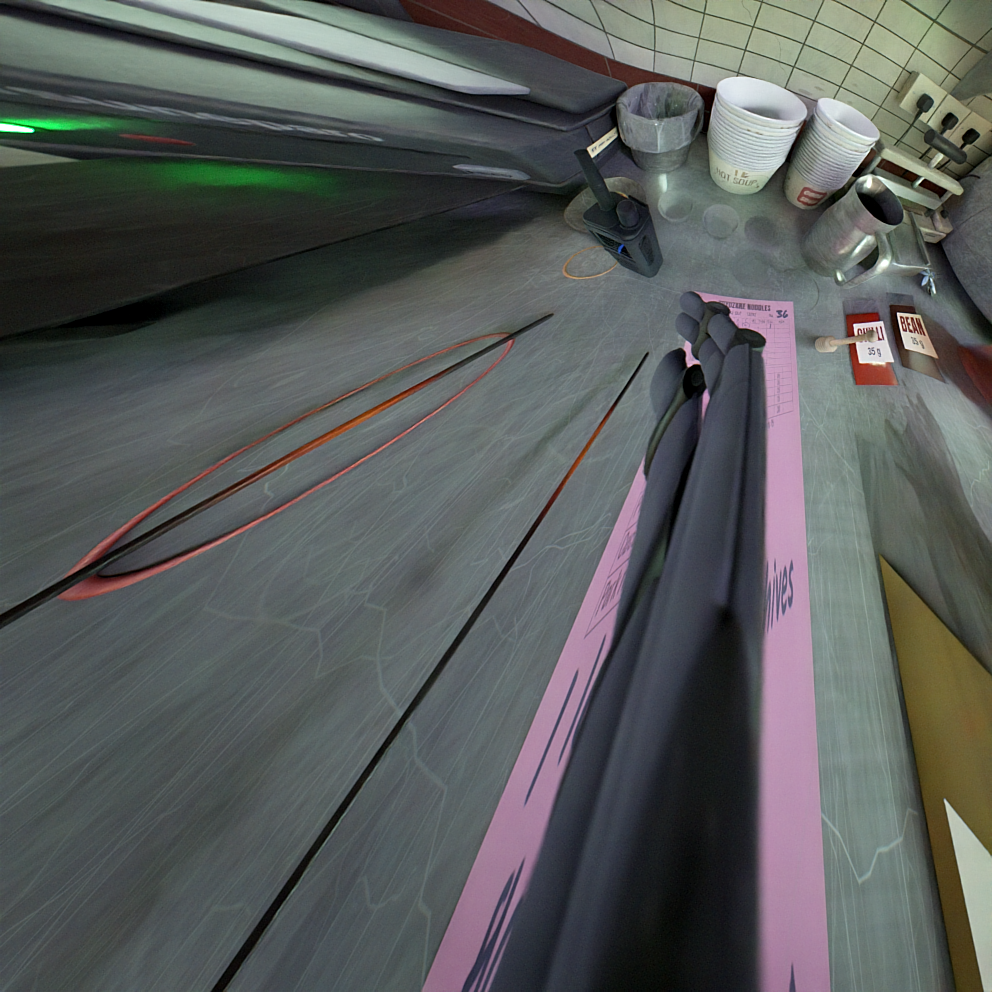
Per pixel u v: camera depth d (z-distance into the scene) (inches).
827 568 6.04
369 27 7.76
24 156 8.04
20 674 5.03
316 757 4.78
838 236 10.17
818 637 5.76
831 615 5.89
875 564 6.39
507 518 5.29
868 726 5.76
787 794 5.29
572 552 5.24
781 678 5.48
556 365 6.09
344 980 4.54
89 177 7.07
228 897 4.60
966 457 8.45
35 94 6.46
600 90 9.54
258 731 4.82
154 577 5.22
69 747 4.85
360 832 4.69
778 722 5.39
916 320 11.01
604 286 7.31
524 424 5.68
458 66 7.64
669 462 2.28
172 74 6.66
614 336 6.55
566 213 8.14
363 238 7.42
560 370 6.06
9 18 6.85
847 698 5.73
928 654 6.20
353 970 4.56
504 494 5.37
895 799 5.70
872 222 8.85
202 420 5.84
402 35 7.92
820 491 6.38
